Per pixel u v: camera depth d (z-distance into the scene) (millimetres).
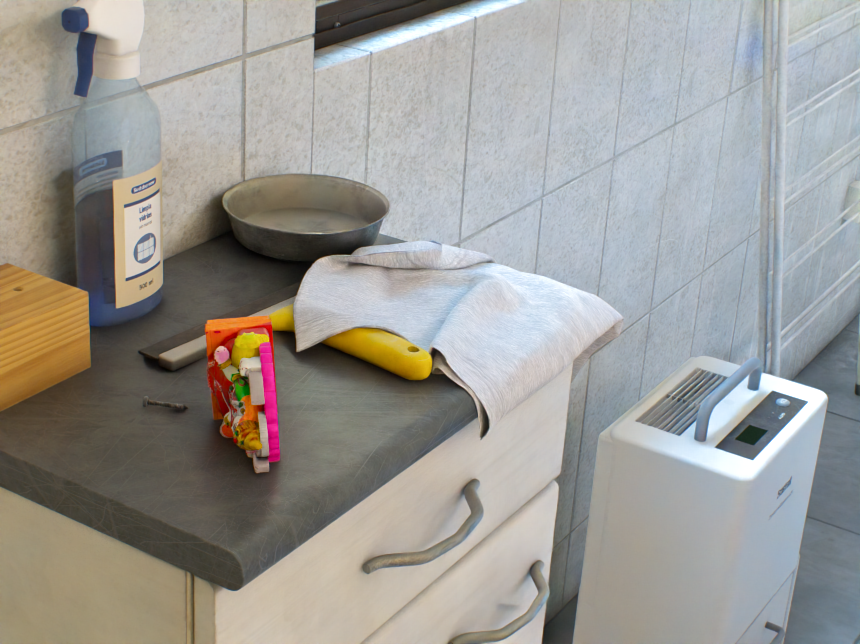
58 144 1227
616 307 2318
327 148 1551
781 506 2076
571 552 2440
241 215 1439
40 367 1134
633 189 2249
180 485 1036
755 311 2914
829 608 2517
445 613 1307
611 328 1378
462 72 1737
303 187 1476
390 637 1230
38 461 1053
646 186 2288
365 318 1286
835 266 3315
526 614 1367
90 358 1179
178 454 1073
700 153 2441
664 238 2409
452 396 1177
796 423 2055
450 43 1698
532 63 1875
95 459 1060
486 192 1865
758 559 2050
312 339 1219
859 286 3540
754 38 2507
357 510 1127
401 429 1125
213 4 1341
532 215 1989
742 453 1971
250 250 1408
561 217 2066
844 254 3350
